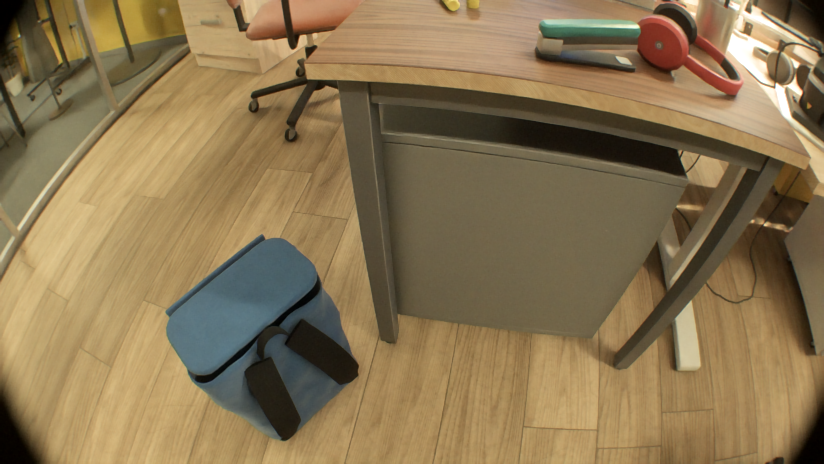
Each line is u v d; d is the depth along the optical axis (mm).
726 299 1014
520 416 858
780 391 765
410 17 529
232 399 573
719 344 920
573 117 453
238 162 1484
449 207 688
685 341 909
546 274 770
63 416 751
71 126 1868
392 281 824
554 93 410
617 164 552
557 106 448
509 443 815
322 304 668
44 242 1216
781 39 729
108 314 1017
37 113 2152
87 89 2231
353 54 447
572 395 883
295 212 1303
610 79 416
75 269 1129
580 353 958
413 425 855
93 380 857
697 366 855
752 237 1185
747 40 715
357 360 967
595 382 900
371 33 491
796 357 825
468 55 441
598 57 440
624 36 402
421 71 425
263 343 544
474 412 872
